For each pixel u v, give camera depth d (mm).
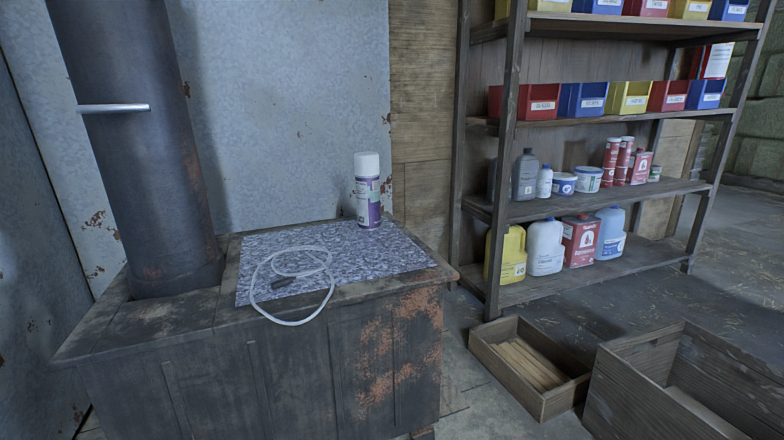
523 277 1615
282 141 1262
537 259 1618
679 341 1065
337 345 667
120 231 612
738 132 3322
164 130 575
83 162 1079
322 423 715
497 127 1283
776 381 867
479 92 1492
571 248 1683
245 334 594
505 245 1509
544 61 1556
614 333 1434
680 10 1351
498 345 1345
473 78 1462
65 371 1010
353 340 677
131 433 578
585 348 1352
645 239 2016
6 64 974
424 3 1310
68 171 1074
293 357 641
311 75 1227
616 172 1702
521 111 1252
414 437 808
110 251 1181
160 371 562
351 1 1198
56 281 1027
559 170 1789
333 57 1233
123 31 511
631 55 1717
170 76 576
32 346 897
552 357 1269
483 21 1400
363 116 1336
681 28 1388
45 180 1045
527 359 1280
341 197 1407
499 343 1379
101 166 571
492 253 1359
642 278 1837
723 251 2112
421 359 757
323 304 600
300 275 677
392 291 650
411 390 776
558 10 1152
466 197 1598
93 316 587
